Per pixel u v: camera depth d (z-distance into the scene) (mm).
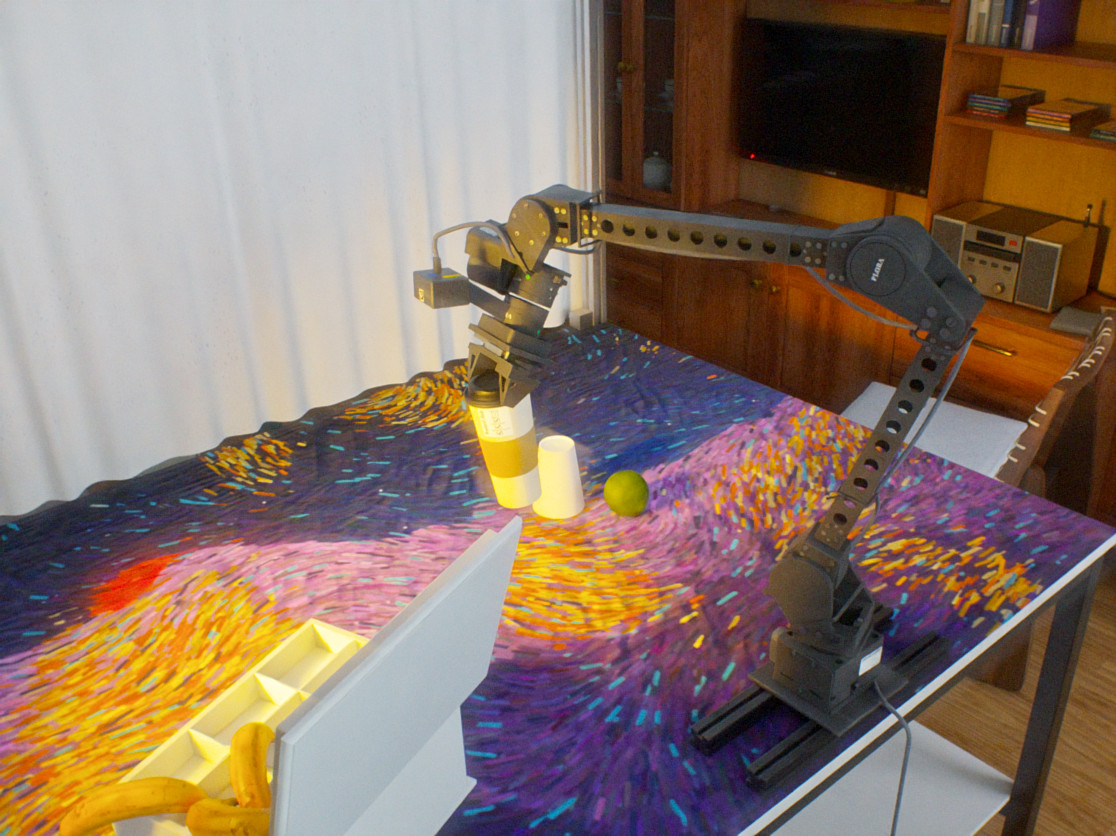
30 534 1733
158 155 1735
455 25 2016
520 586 1573
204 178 1803
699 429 1988
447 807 1185
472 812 1198
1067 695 1803
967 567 1581
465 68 2067
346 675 848
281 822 822
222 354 1945
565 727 1313
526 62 2167
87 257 1718
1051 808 2190
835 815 1902
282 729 795
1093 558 1615
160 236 1783
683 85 3613
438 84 2042
